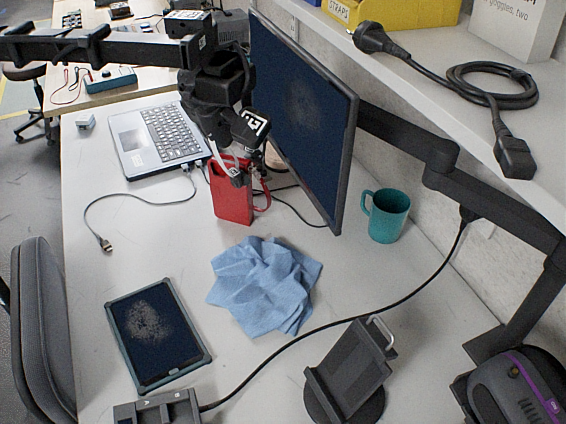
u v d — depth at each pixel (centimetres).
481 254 74.9
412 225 92.0
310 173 66.4
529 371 42.4
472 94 38.5
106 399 63.0
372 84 94.4
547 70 45.6
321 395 59.0
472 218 68.9
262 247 84.4
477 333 71.9
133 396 63.6
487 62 43.4
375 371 53.8
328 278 81.3
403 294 78.5
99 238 87.6
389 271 82.6
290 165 74.2
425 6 51.7
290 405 63.1
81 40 47.3
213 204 91.1
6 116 276.4
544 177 30.5
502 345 64.5
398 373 66.8
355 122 50.8
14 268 68.7
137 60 49.6
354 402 56.0
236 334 72.3
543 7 41.9
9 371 142.2
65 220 92.5
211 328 73.1
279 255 79.3
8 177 226.1
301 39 122.4
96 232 89.9
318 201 66.4
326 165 60.0
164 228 91.0
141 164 104.9
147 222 92.3
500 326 71.9
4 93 302.2
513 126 35.9
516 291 68.4
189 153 108.0
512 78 42.1
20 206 208.2
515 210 53.6
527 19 44.4
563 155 32.8
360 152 108.0
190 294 78.4
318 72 54.6
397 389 64.7
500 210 54.3
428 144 58.6
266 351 69.9
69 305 75.9
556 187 29.7
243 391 64.7
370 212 86.0
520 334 60.8
